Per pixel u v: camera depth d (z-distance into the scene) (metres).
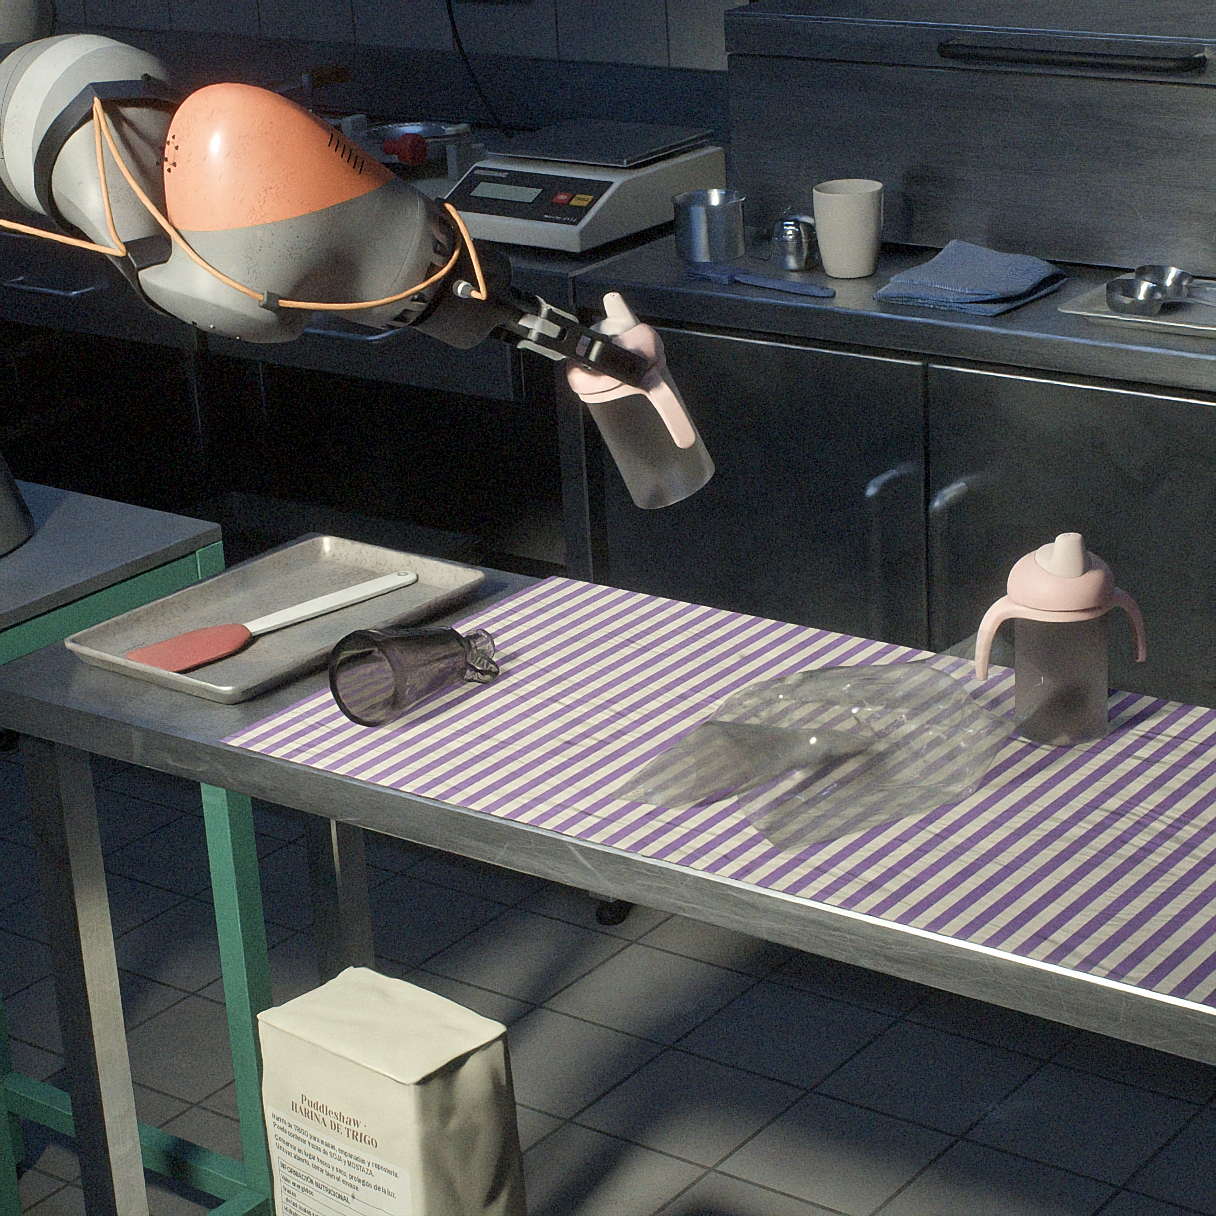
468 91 4.365
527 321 2.028
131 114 2.025
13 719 2.288
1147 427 3.042
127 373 5.055
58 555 2.664
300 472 4.873
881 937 1.821
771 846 1.922
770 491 3.370
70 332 4.477
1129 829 1.915
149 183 2.030
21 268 4.024
